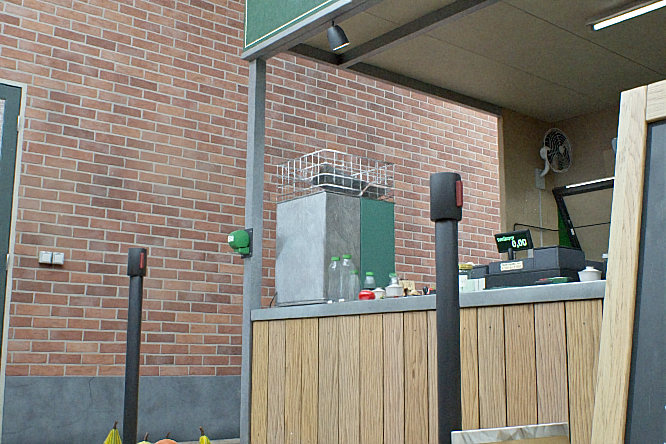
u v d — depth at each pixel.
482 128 7.996
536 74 5.485
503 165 6.120
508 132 6.209
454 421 1.579
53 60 5.228
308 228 4.335
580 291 2.823
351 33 4.825
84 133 5.301
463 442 1.197
